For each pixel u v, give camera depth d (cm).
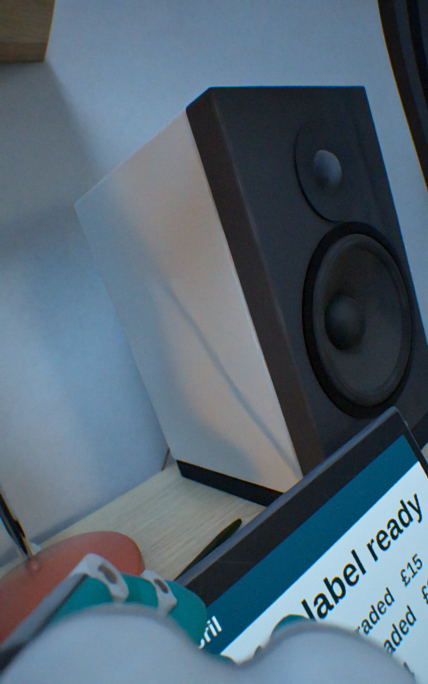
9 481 44.3
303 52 63.8
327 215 26.2
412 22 24.1
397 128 75.3
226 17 56.7
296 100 25.2
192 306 29.1
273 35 60.8
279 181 23.9
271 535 19.9
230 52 57.2
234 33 57.4
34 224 45.1
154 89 51.7
